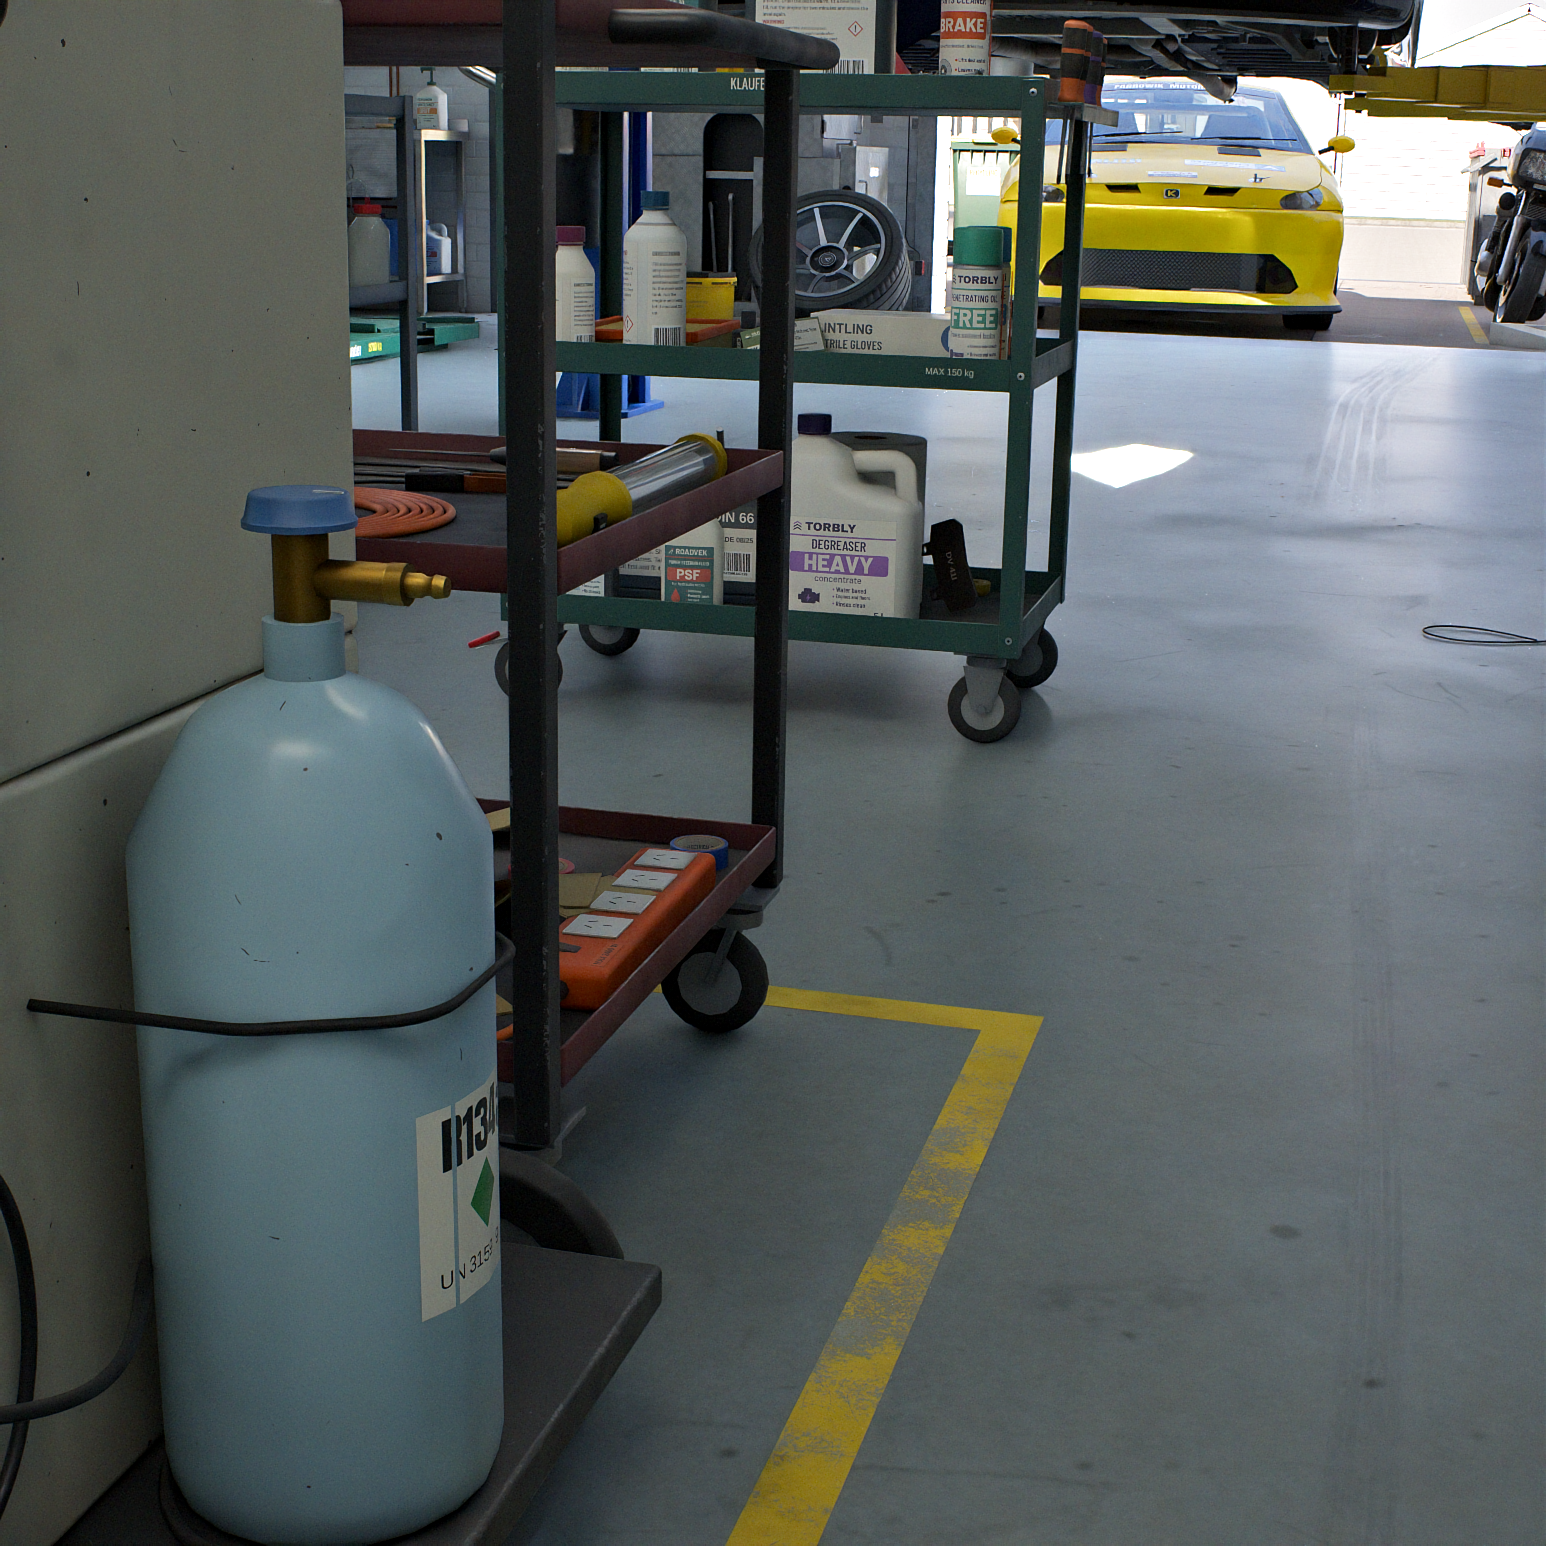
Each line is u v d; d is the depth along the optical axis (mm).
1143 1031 2034
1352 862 2549
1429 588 4274
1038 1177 1734
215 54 1039
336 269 1181
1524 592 4258
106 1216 1036
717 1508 1295
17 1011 951
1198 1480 1332
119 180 970
